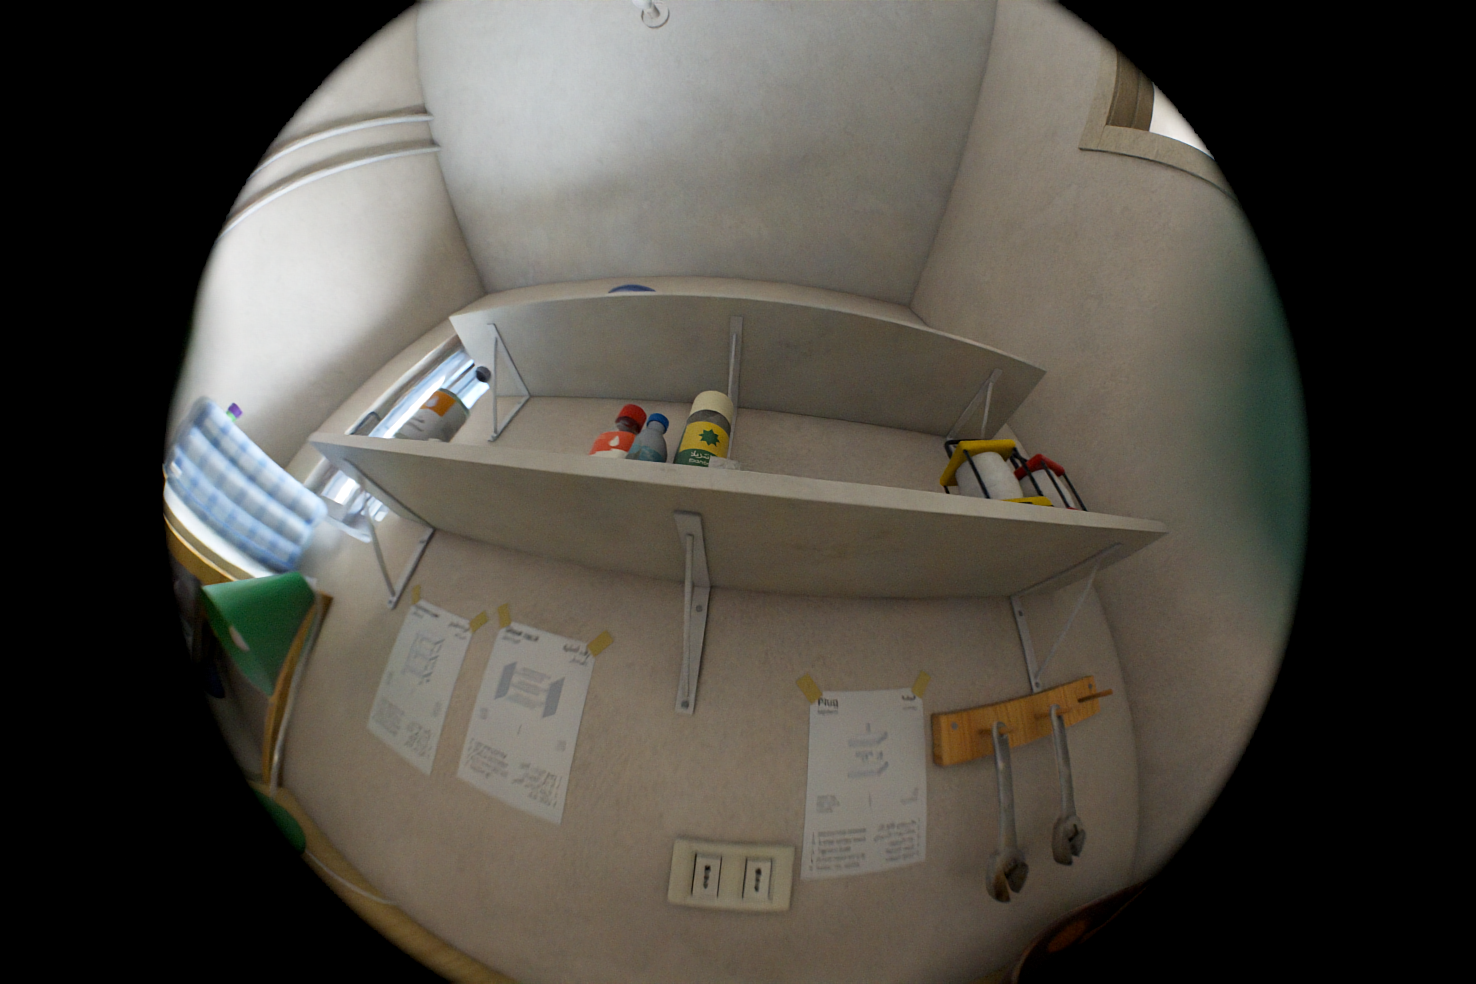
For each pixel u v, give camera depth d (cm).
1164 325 19.2
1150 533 16.7
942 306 89.7
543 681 25.9
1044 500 23.9
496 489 20.7
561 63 41.6
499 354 47.8
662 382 52.7
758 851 16.8
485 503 23.5
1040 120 26.0
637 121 64.7
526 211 88.6
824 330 41.4
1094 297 32.4
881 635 31.5
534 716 23.3
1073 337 39.7
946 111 48.8
